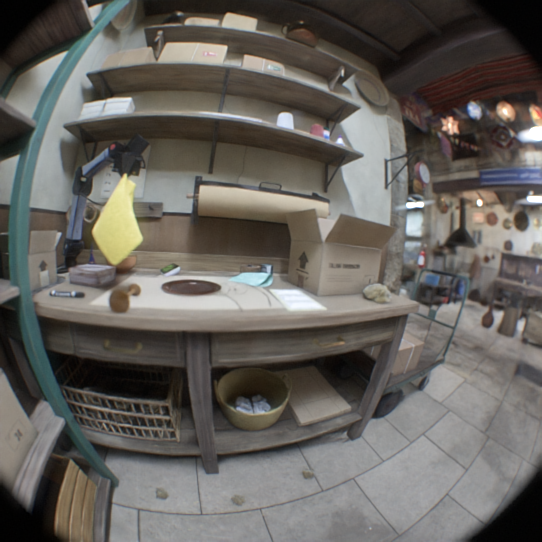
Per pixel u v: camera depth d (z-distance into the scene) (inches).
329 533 11.06
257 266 40.92
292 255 36.56
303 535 11.39
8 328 11.57
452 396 38.28
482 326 87.93
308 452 30.30
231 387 37.11
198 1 21.79
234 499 18.53
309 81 41.92
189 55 25.13
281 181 44.78
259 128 32.79
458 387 41.44
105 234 18.35
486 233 143.27
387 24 23.45
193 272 39.44
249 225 44.41
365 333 25.86
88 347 16.06
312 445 32.16
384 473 21.59
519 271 100.03
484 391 33.87
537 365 26.95
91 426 19.44
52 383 11.55
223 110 38.17
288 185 45.38
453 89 35.39
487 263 143.30
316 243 29.44
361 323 25.26
